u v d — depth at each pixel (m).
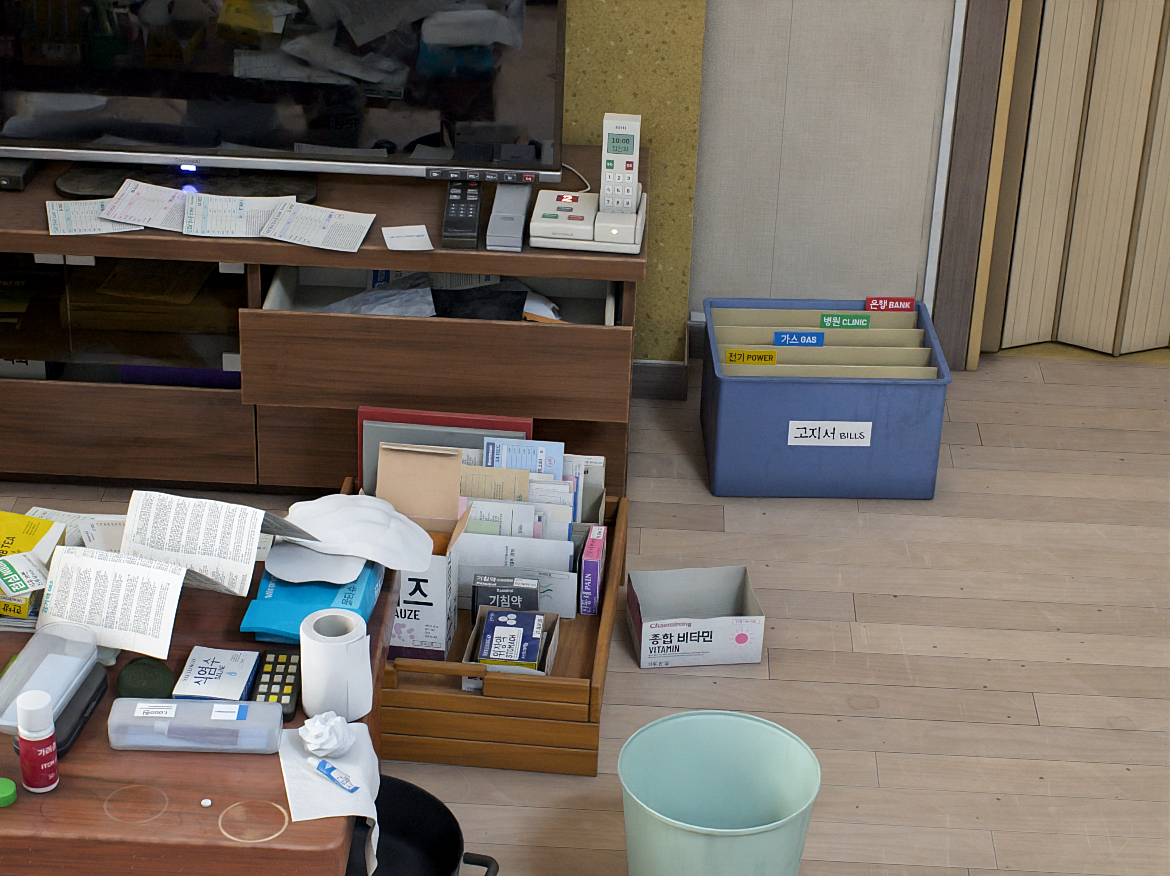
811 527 3.599
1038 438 3.865
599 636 3.078
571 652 3.118
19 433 3.548
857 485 3.665
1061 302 4.116
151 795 2.447
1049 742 3.144
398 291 3.473
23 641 2.680
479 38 3.400
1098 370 4.082
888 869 2.906
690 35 3.659
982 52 3.803
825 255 3.980
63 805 2.428
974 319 4.018
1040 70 3.887
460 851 2.774
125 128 3.482
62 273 3.737
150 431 3.539
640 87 3.700
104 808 2.426
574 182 3.592
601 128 3.733
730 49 3.824
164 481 3.629
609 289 3.482
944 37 3.802
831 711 3.188
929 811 3.008
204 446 3.547
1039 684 3.260
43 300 3.653
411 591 3.036
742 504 3.651
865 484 3.665
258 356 3.344
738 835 2.577
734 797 2.792
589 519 3.347
